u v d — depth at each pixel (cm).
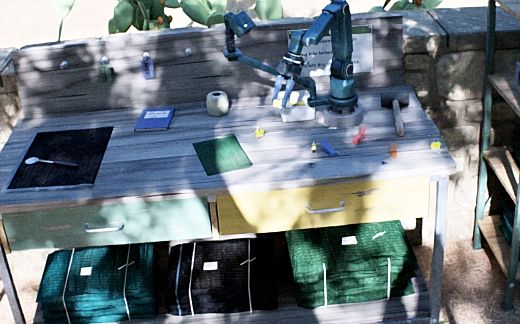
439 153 254.9
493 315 305.7
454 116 325.5
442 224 259.0
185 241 334.5
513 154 317.2
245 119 291.1
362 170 248.3
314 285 281.2
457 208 349.3
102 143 280.1
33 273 350.7
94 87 304.6
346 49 268.4
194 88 307.4
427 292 288.6
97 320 283.7
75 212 249.0
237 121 290.2
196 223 253.2
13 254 346.3
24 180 258.7
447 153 254.4
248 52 301.8
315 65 305.4
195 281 285.7
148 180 252.7
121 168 261.9
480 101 325.4
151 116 296.7
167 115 296.4
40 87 303.1
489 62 307.9
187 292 281.2
